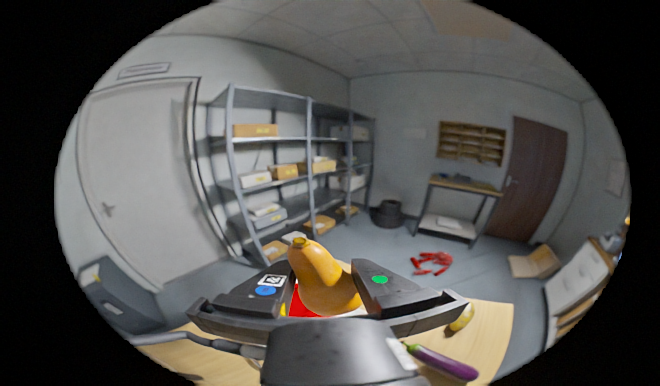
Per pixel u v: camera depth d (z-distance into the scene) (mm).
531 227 1246
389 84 1580
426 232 1898
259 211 1044
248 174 922
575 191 677
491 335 104
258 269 1218
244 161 1204
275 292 77
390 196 2317
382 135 1998
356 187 2063
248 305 53
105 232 288
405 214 2288
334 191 1964
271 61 876
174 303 549
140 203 605
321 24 448
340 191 1967
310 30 535
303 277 107
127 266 394
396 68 1314
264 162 1370
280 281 92
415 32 466
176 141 735
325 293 107
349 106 2034
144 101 349
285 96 843
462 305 53
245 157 1198
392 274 105
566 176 750
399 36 582
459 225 1596
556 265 530
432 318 50
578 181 613
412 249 1567
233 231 1278
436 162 1773
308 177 1272
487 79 879
